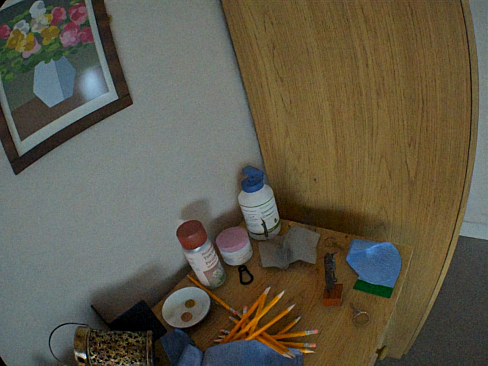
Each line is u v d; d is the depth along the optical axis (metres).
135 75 0.474
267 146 0.762
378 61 0.460
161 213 0.573
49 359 0.345
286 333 0.403
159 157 0.552
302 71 0.576
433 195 0.526
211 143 0.662
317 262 0.562
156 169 0.550
